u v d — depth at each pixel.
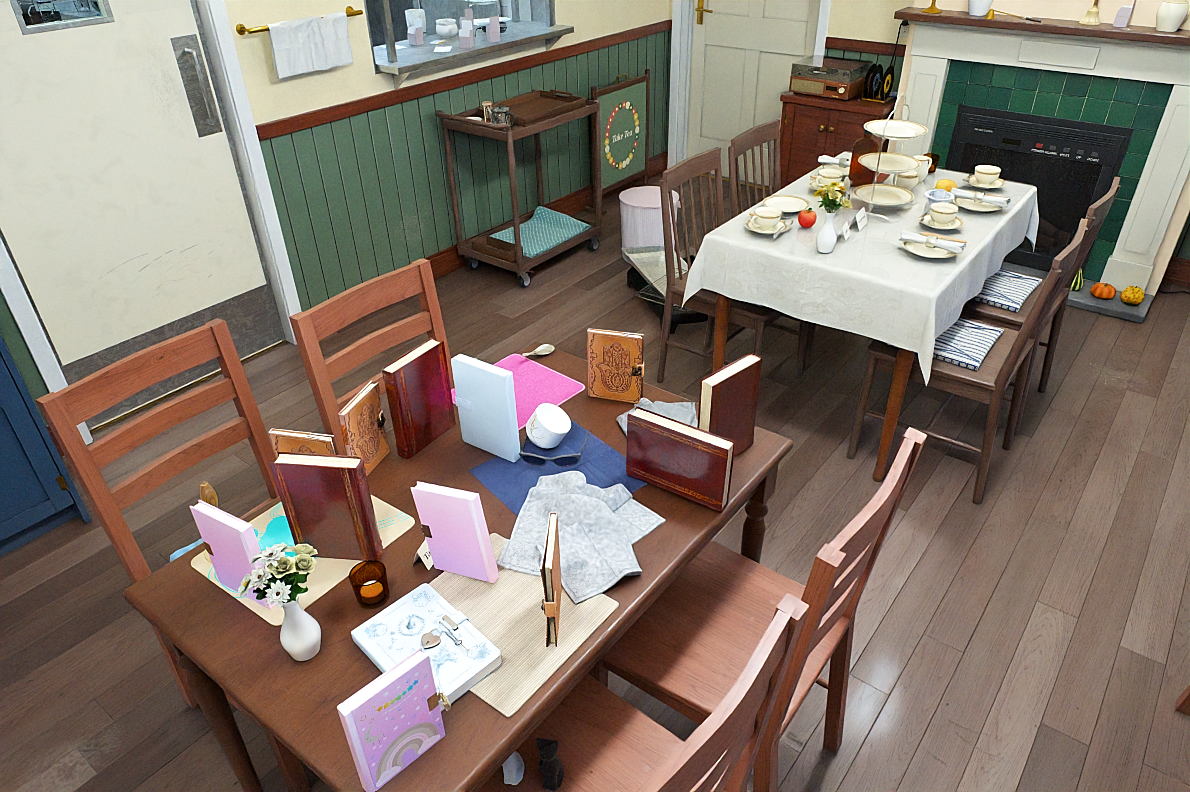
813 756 1.969
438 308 2.179
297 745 1.183
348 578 1.455
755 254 2.648
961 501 2.732
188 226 3.168
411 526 1.563
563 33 4.190
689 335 3.701
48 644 2.286
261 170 3.258
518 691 1.249
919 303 2.379
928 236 2.551
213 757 1.991
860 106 4.211
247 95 3.111
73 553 2.587
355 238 3.751
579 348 3.618
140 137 2.921
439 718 1.164
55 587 2.466
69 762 1.984
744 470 1.693
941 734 2.014
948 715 2.058
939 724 2.037
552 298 4.030
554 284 4.162
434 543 1.433
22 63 2.571
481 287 4.145
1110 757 1.956
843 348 3.584
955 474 2.850
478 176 4.242
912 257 2.563
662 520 1.563
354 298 1.984
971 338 2.679
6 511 2.496
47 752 2.008
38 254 2.786
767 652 1.064
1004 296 2.924
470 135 4.103
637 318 3.844
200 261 3.254
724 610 1.763
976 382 2.516
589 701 1.578
